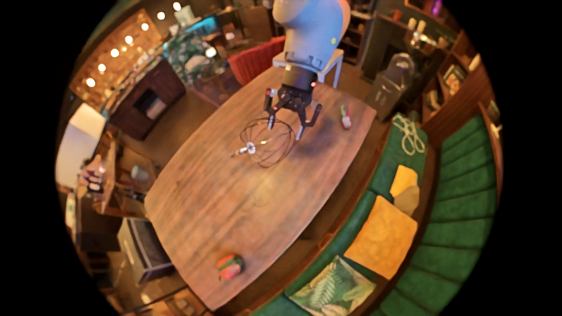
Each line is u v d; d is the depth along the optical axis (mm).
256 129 560
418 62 903
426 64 739
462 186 280
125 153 1883
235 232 406
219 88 1951
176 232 419
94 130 1073
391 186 634
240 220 421
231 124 593
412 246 489
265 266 348
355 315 384
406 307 173
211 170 512
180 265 357
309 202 418
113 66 1983
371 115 518
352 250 504
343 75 1720
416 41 465
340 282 410
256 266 351
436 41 492
